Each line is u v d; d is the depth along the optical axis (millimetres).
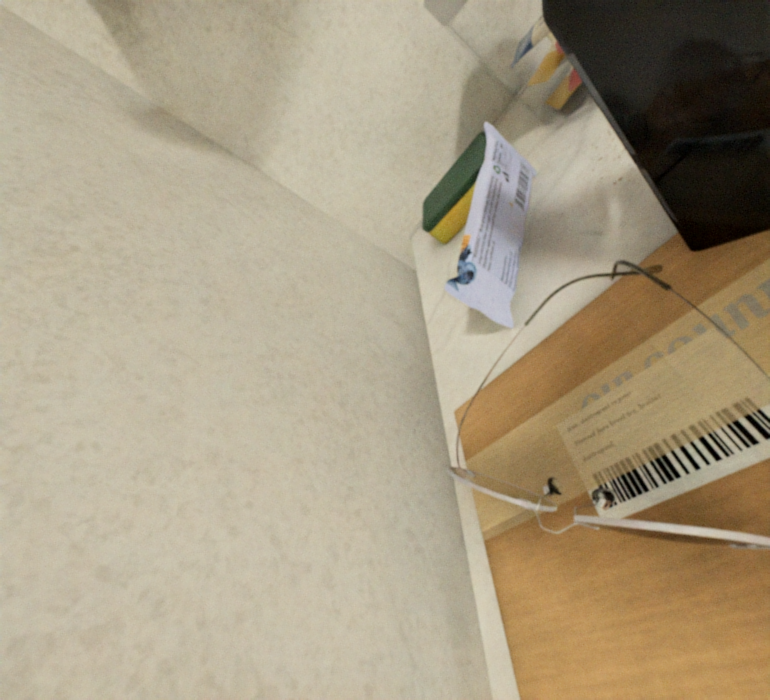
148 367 207
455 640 212
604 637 132
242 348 257
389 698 174
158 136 366
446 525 264
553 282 234
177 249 281
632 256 193
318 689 160
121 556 150
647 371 157
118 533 154
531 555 167
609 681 125
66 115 303
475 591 189
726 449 125
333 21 361
